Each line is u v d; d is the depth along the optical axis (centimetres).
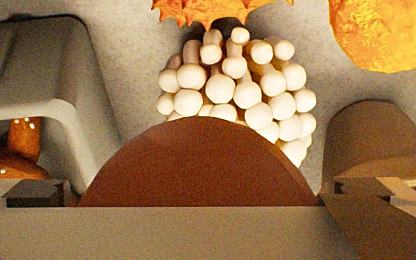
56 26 36.3
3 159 40.4
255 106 33.9
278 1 37.5
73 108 31.7
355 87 43.4
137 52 40.1
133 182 10.8
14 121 39.6
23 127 40.1
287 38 39.8
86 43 37.0
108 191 11.1
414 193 11.2
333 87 43.3
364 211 5.8
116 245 6.2
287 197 11.0
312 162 49.6
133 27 38.5
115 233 6.6
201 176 10.5
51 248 6.2
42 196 11.1
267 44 34.9
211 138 11.3
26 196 11.1
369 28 31.5
